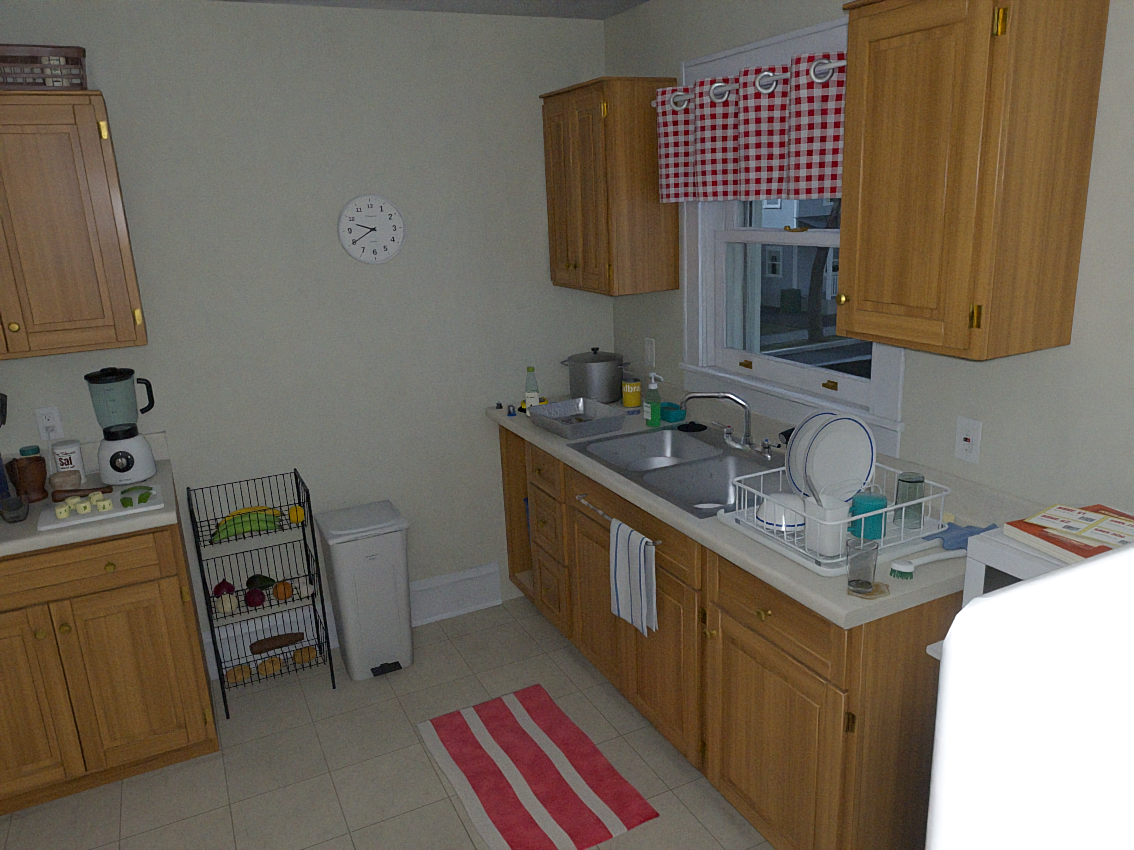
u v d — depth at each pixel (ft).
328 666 10.937
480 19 10.476
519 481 12.086
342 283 10.442
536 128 11.107
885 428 7.738
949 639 0.658
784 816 6.883
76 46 8.067
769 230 9.351
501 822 8.025
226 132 9.509
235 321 9.990
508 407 11.138
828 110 7.470
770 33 8.387
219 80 9.365
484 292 11.290
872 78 6.105
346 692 10.336
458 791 8.469
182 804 8.520
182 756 9.163
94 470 9.603
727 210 9.961
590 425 9.944
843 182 6.564
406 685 10.425
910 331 6.118
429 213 10.728
